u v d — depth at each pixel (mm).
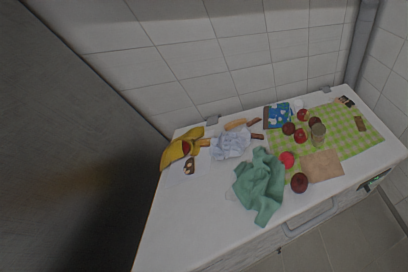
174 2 611
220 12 692
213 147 713
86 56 605
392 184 1156
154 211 567
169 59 723
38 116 443
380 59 996
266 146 775
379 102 1092
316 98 1054
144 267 465
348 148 778
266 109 945
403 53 836
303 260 1032
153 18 615
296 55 991
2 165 366
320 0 838
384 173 863
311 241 1103
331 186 646
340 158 738
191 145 738
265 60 925
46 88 473
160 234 521
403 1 774
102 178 565
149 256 482
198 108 941
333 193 629
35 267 378
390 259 1047
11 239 355
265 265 1011
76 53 589
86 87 584
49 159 444
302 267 1009
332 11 905
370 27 944
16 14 447
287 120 893
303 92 1229
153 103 816
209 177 659
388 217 1219
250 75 946
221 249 498
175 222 545
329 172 687
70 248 444
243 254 691
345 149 773
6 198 361
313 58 1061
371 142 807
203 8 659
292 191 628
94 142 567
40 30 491
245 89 993
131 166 688
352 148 779
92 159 548
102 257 512
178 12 635
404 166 1007
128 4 566
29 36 463
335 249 1076
